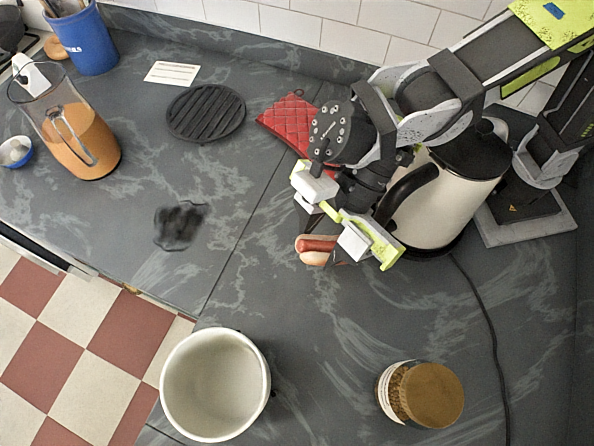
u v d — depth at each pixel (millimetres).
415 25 586
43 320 1389
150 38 849
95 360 1319
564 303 525
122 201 613
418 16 569
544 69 261
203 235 582
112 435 1193
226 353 456
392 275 549
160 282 542
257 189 626
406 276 549
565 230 578
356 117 297
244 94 744
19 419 1201
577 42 224
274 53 756
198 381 436
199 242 575
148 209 605
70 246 570
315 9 637
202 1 716
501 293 534
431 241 512
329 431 444
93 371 1299
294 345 498
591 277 510
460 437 438
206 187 628
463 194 409
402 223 511
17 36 819
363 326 511
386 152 310
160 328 1386
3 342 1339
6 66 831
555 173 503
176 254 565
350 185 360
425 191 438
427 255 544
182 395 375
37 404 1231
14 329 1367
